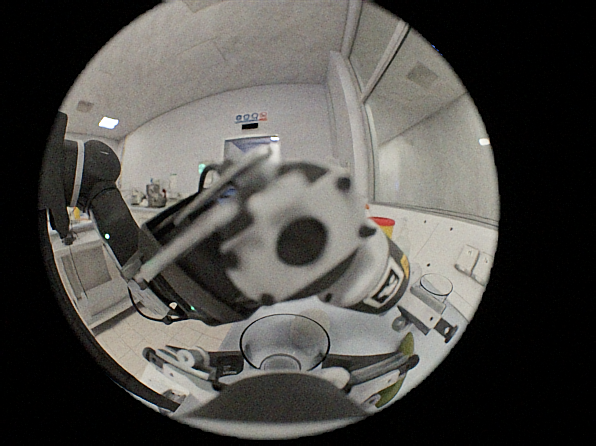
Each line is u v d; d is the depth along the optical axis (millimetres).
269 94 2299
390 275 55
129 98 1576
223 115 2488
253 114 2385
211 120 2540
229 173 58
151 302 98
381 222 436
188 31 663
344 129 1507
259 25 810
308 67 1674
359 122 1256
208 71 1709
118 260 125
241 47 1244
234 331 209
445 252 218
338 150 1879
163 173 2850
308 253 54
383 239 60
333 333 193
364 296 55
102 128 1992
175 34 621
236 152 2992
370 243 66
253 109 2380
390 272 55
